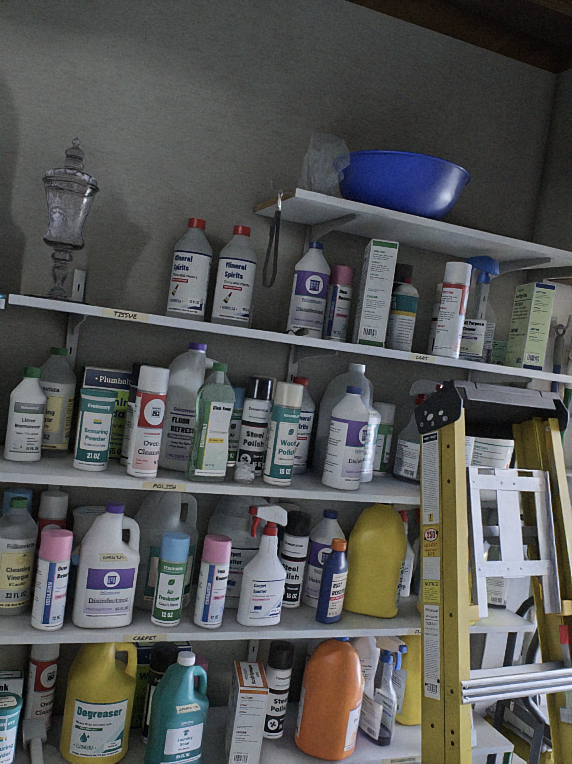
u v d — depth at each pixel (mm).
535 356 1801
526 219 2101
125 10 1638
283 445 1593
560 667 1655
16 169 1590
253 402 1648
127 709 1581
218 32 1720
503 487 1653
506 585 1947
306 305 1749
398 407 2008
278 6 1767
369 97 1880
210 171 1748
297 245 1850
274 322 1848
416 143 1944
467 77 1981
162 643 1692
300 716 1742
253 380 1649
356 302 1927
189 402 1598
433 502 1625
